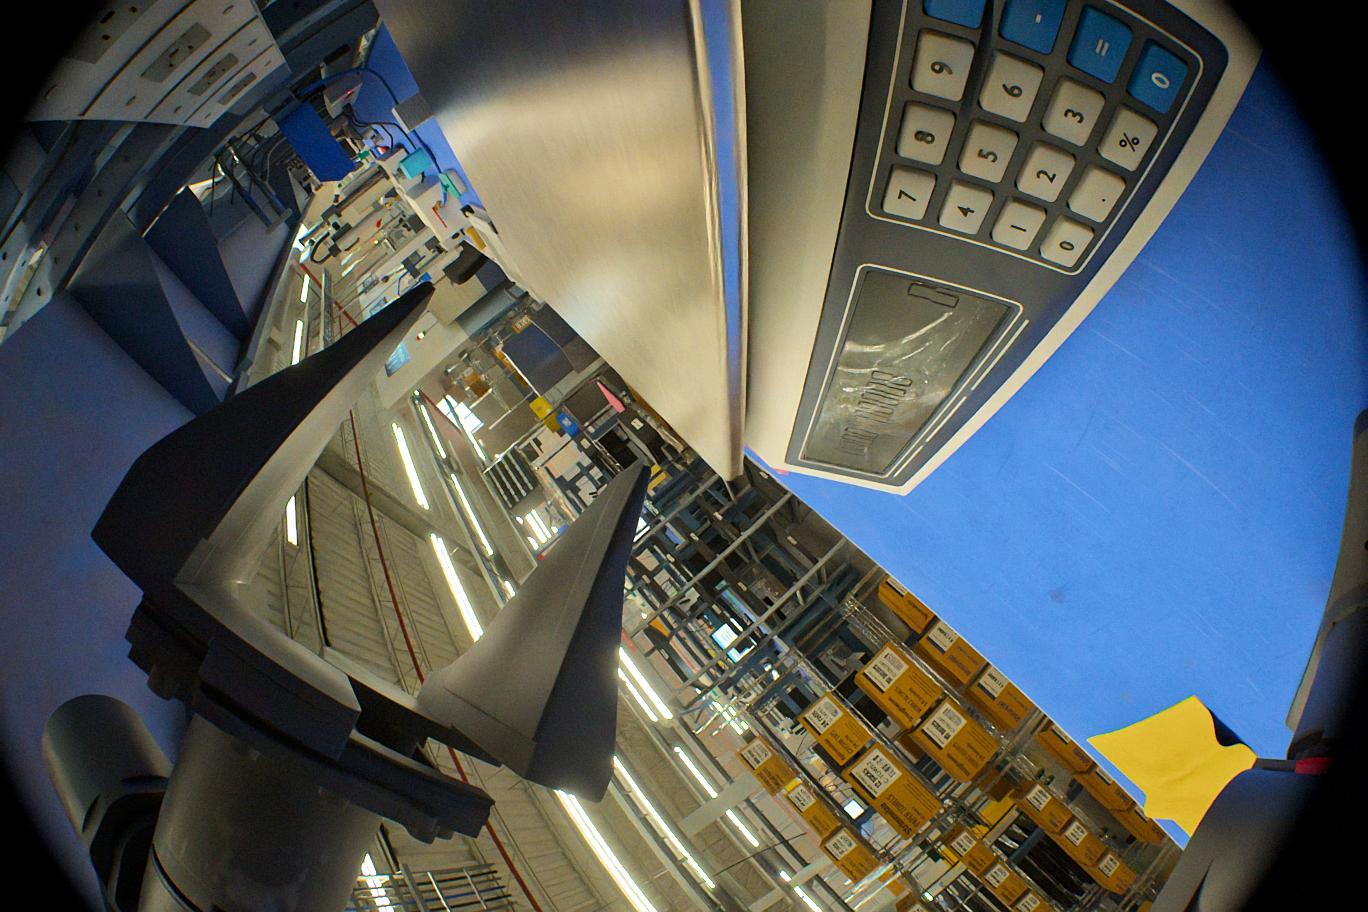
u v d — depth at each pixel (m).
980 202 0.086
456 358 14.332
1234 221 0.060
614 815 6.616
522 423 17.262
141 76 0.071
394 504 6.878
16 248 0.127
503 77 0.119
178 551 0.052
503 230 0.294
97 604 0.188
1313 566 0.065
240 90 0.203
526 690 0.099
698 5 0.054
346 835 0.073
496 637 0.127
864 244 0.115
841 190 0.101
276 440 0.068
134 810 0.054
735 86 0.073
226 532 0.066
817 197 0.106
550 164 0.149
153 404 0.377
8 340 0.139
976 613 0.398
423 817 0.067
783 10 0.066
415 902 1.589
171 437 0.055
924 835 1.619
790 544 2.878
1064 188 0.073
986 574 0.340
